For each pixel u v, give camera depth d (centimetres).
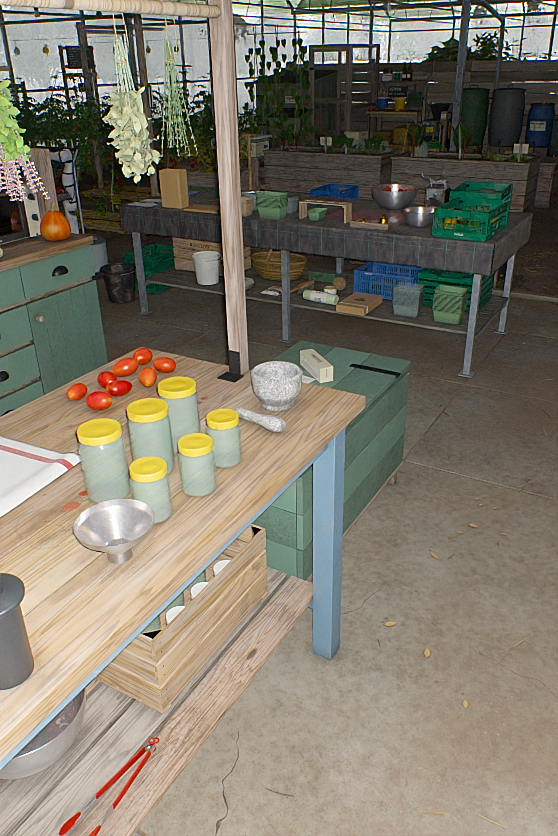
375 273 448.3
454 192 413.4
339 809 172.0
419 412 362.8
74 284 345.9
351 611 233.4
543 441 333.3
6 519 133.9
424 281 433.8
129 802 150.5
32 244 329.6
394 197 439.4
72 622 108.9
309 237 414.2
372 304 433.7
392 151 772.0
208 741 189.8
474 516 280.1
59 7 117.3
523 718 194.5
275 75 949.4
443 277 426.8
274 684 206.7
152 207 471.3
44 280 326.4
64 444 159.9
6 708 94.6
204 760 184.7
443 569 251.6
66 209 579.4
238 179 171.2
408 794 175.1
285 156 794.3
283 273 437.7
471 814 170.2
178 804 173.9
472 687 204.4
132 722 168.7
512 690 203.1
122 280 527.0
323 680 207.7
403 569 252.0
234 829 168.0
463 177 704.8
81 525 121.6
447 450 327.4
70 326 347.0
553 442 332.2
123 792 150.7
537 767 180.9
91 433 132.8
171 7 139.3
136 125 139.8
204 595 175.5
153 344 457.4
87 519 123.2
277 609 202.4
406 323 413.7
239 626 196.6
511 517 279.0
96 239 598.8
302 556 226.6
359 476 257.6
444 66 1123.2
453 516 280.4
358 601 237.6
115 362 203.1
